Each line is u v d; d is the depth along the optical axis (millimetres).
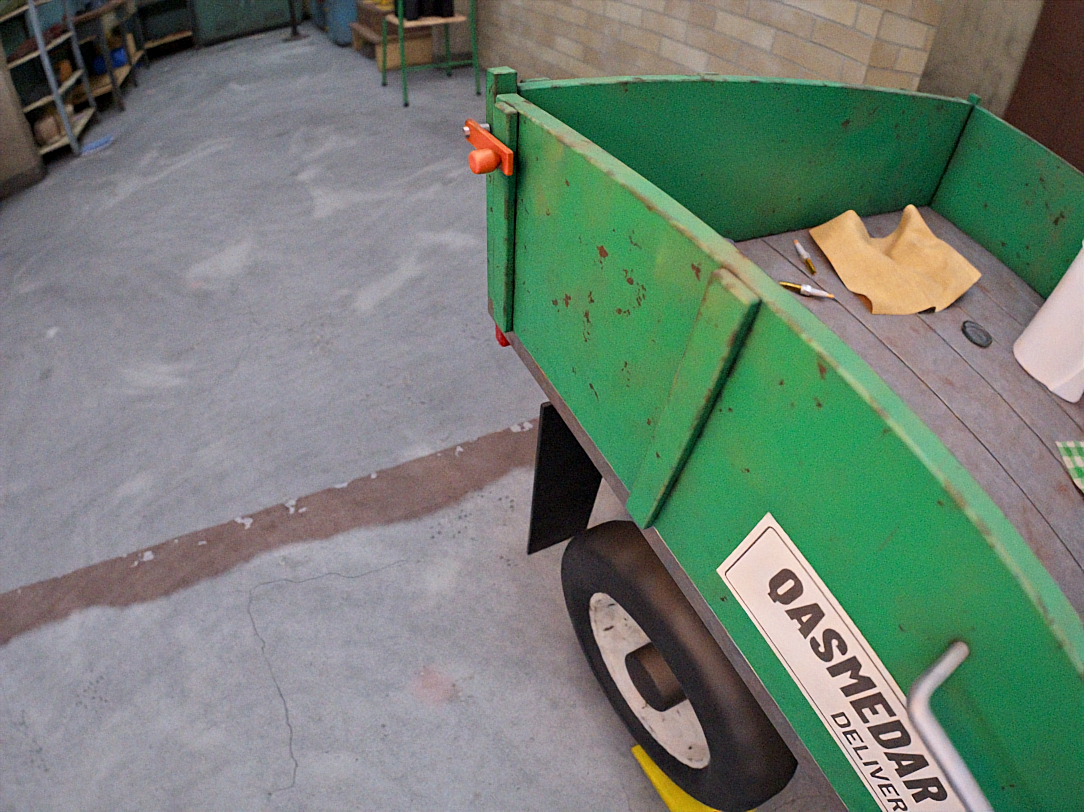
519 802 722
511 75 435
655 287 343
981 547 176
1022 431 550
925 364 621
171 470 1104
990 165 772
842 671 278
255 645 871
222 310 1460
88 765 649
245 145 2257
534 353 581
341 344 1378
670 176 614
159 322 1426
